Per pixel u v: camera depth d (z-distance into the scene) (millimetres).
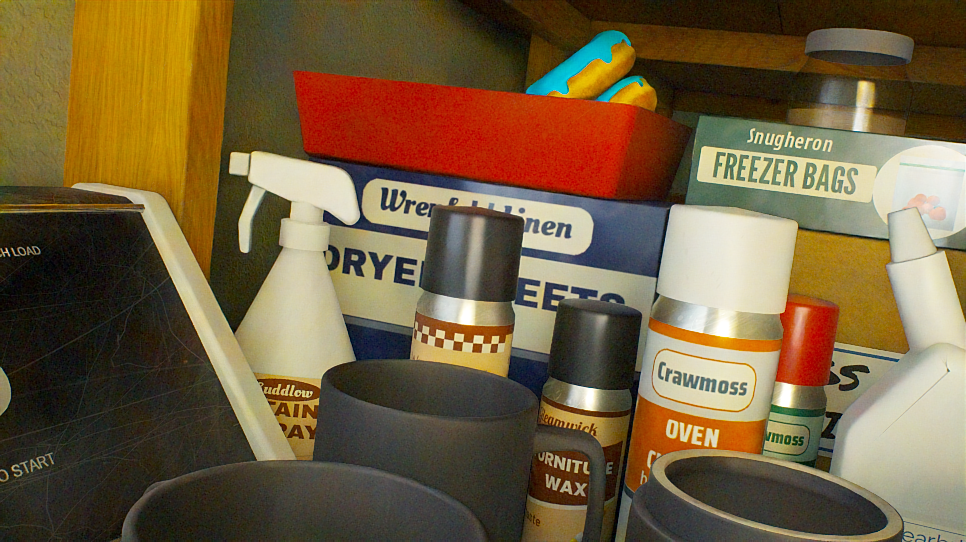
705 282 478
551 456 599
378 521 262
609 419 590
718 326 476
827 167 672
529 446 351
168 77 540
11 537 352
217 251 916
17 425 377
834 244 656
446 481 325
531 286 713
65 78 700
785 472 323
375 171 747
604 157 673
